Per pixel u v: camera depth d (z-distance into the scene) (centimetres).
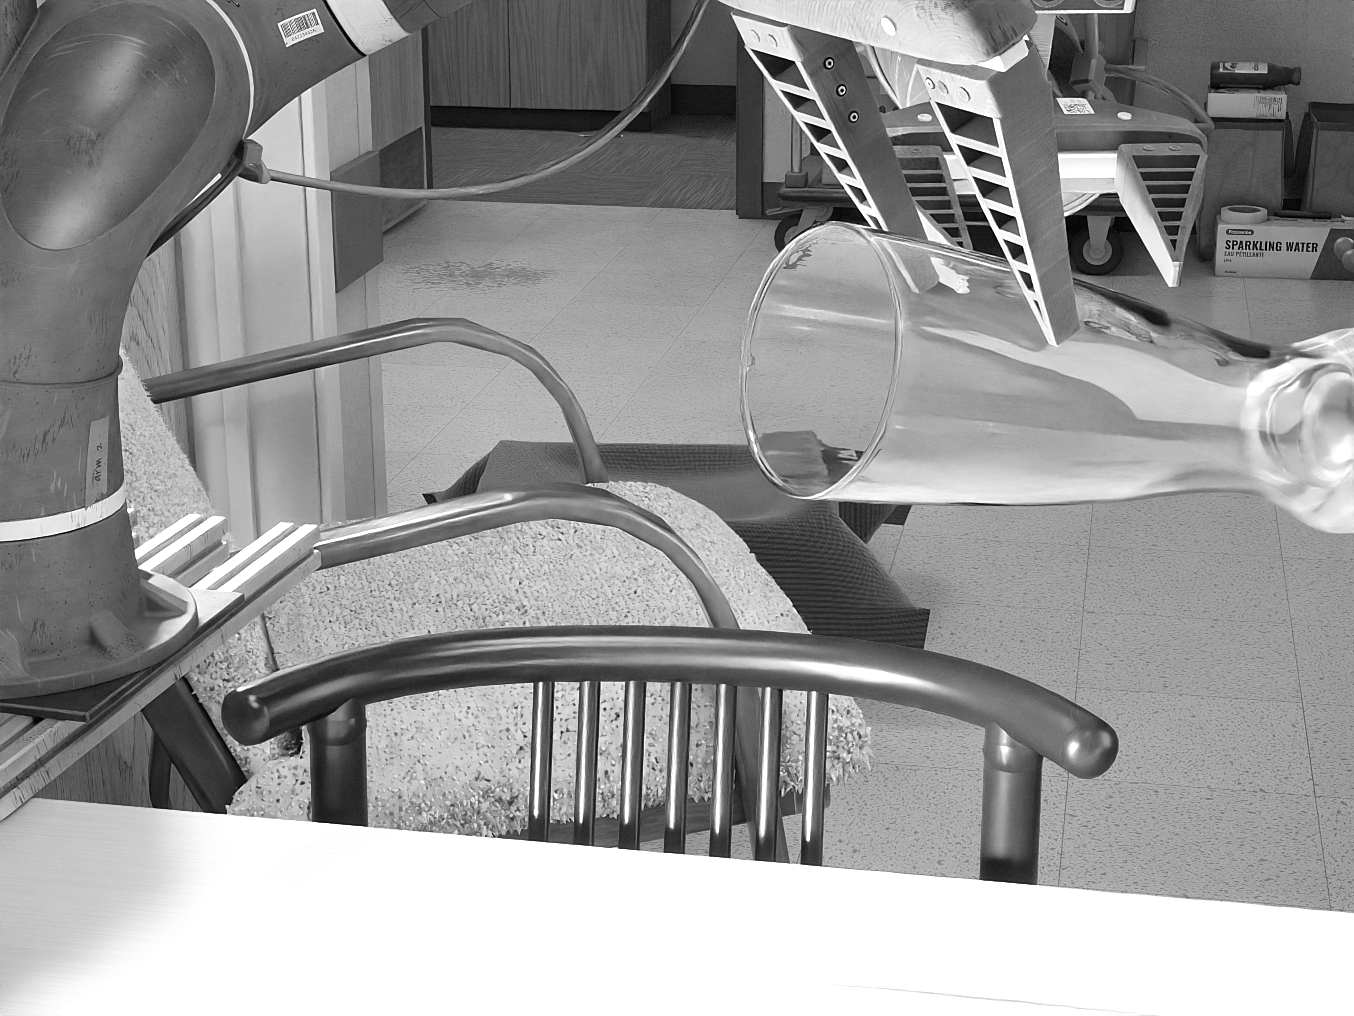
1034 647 350.7
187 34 133.5
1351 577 378.6
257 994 111.6
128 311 275.4
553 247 613.0
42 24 133.0
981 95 65.3
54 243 130.1
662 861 124.4
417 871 123.4
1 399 133.2
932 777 308.1
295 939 116.6
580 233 629.3
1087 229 577.0
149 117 130.5
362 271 289.9
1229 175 585.7
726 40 804.4
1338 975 113.0
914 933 117.0
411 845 126.2
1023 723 127.5
